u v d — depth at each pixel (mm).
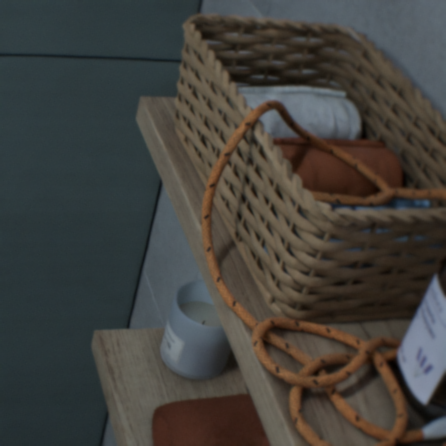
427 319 566
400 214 587
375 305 658
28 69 1326
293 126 707
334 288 629
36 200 1491
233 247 711
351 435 574
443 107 741
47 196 1490
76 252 1583
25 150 1421
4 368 1743
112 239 1579
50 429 1895
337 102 806
